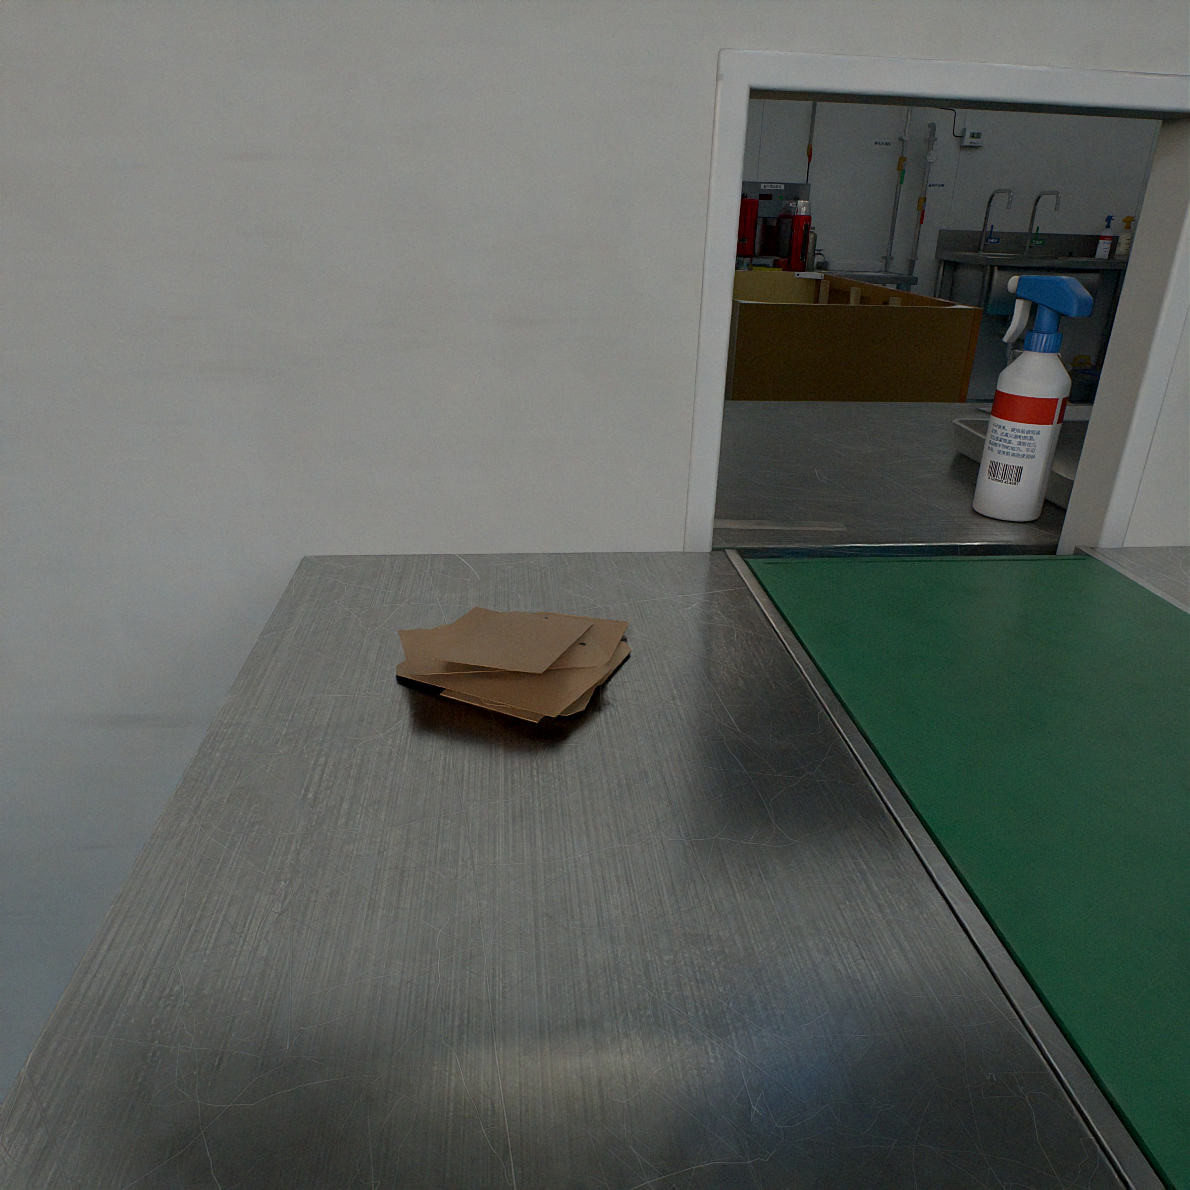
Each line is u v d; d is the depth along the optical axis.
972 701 0.510
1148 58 0.611
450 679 0.510
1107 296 5.277
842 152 4.811
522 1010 0.308
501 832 0.396
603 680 0.521
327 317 0.628
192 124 0.572
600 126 0.596
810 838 0.398
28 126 0.563
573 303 0.641
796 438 1.183
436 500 0.691
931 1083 0.286
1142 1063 0.292
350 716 0.482
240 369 0.637
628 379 0.667
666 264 0.636
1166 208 0.675
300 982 0.317
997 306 4.682
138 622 0.708
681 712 0.495
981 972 0.329
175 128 0.572
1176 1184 0.254
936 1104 0.279
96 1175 0.251
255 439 0.658
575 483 0.697
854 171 4.857
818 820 0.410
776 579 0.671
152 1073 0.281
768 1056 0.294
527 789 0.426
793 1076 0.287
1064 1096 0.282
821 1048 0.297
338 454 0.669
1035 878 0.374
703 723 0.485
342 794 0.418
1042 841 0.396
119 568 0.688
